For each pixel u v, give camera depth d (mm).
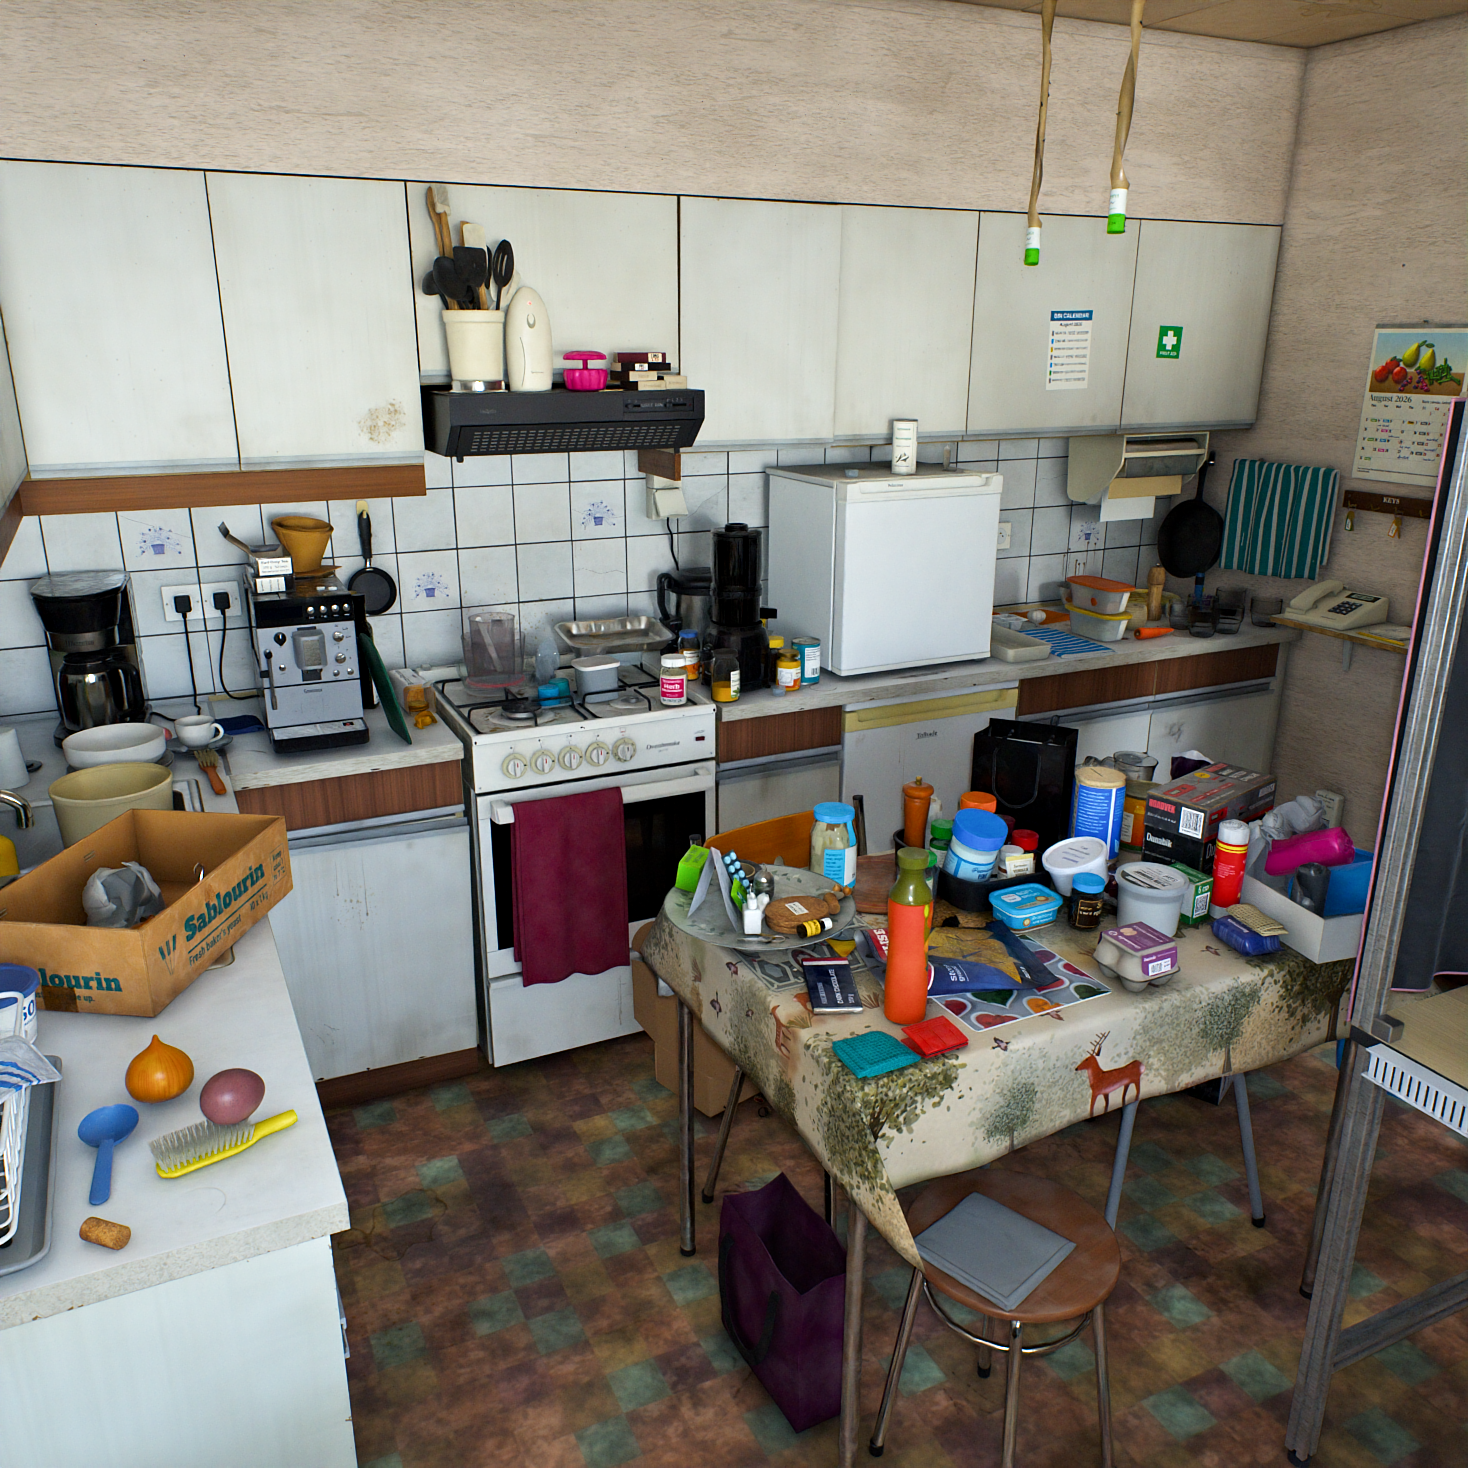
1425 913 1821
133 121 2369
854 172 3034
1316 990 2036
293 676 2661
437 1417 2087
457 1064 3024
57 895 1814
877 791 3280
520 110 2662
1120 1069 1874
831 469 3353
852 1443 1882
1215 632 3744
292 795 2609
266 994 1690
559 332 2833
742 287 2986
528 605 3322
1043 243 3327
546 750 2798
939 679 3241
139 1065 1422
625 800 2861
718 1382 2157
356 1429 2064
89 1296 1195
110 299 2435
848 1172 1698
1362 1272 2414
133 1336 1228
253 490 2669
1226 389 3755
